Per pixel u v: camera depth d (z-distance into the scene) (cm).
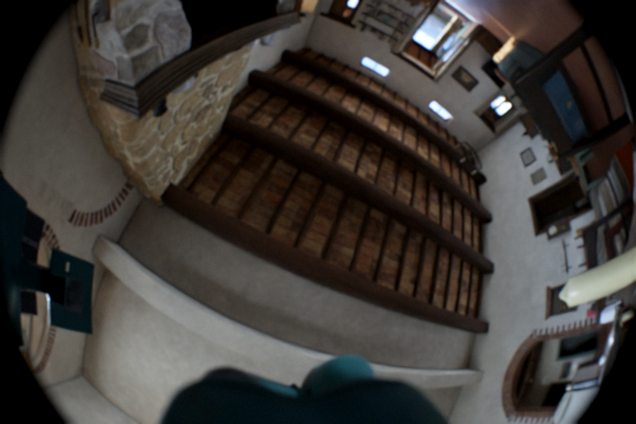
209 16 128.0
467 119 555.8
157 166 173.1
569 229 207.3
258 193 317.7
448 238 372.4
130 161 140.4
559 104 90.5
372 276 329.0
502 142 507.7
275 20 138.7
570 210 346.9
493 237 449.6
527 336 219.5
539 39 64.6
